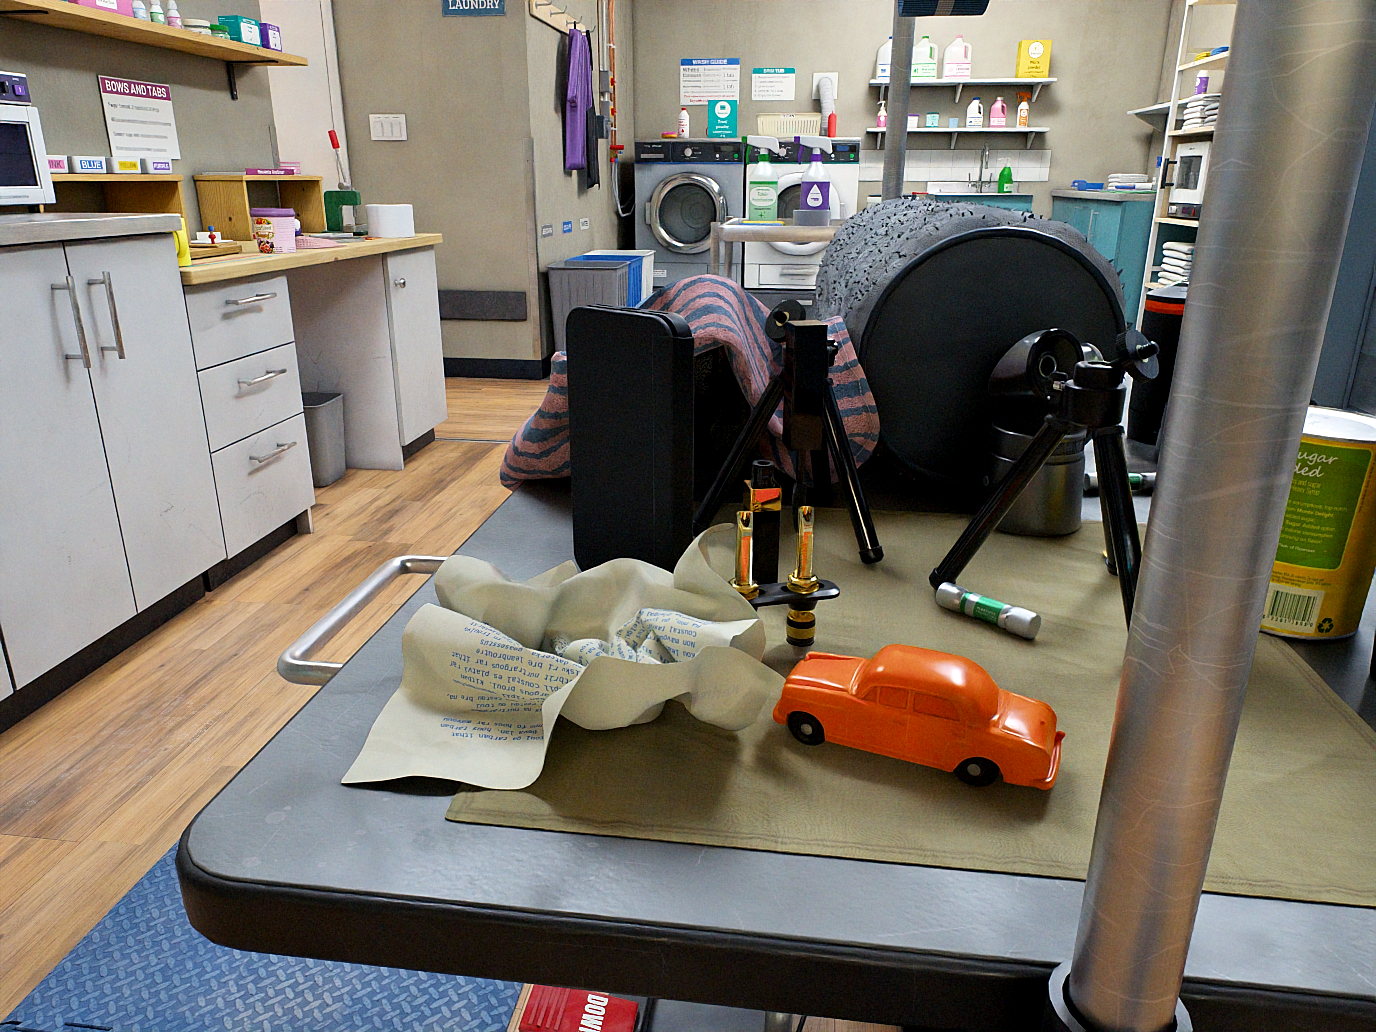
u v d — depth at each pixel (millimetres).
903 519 631
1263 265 177
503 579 424
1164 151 5008
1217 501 191
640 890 304
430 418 3532
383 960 306
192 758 1690
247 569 2503
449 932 298
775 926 289
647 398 471
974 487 669
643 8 6657
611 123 6029
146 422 2006
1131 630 216
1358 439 435
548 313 4927
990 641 465
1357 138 169
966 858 317
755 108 6766
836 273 861
